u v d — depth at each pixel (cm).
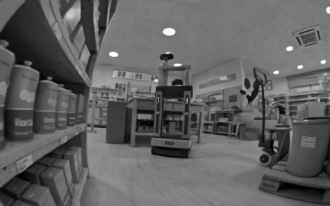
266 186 49.7
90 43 69.2
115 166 102.4
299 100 335.7
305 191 25.4
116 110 201.1
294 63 271.5
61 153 48.5
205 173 95.4
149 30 257.2
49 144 24.2
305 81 302.4
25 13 8.5
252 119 271.9
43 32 18.4
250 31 205.7
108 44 314.5
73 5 21.2
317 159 28.3
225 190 62.8
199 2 154.8
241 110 330.2
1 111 8.1
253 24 178.6
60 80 66.4
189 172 99.3
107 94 455.1
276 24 148.1
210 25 219.6
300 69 292.1
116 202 49.0
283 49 225.7
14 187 9.6
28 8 7.7
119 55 394.4
